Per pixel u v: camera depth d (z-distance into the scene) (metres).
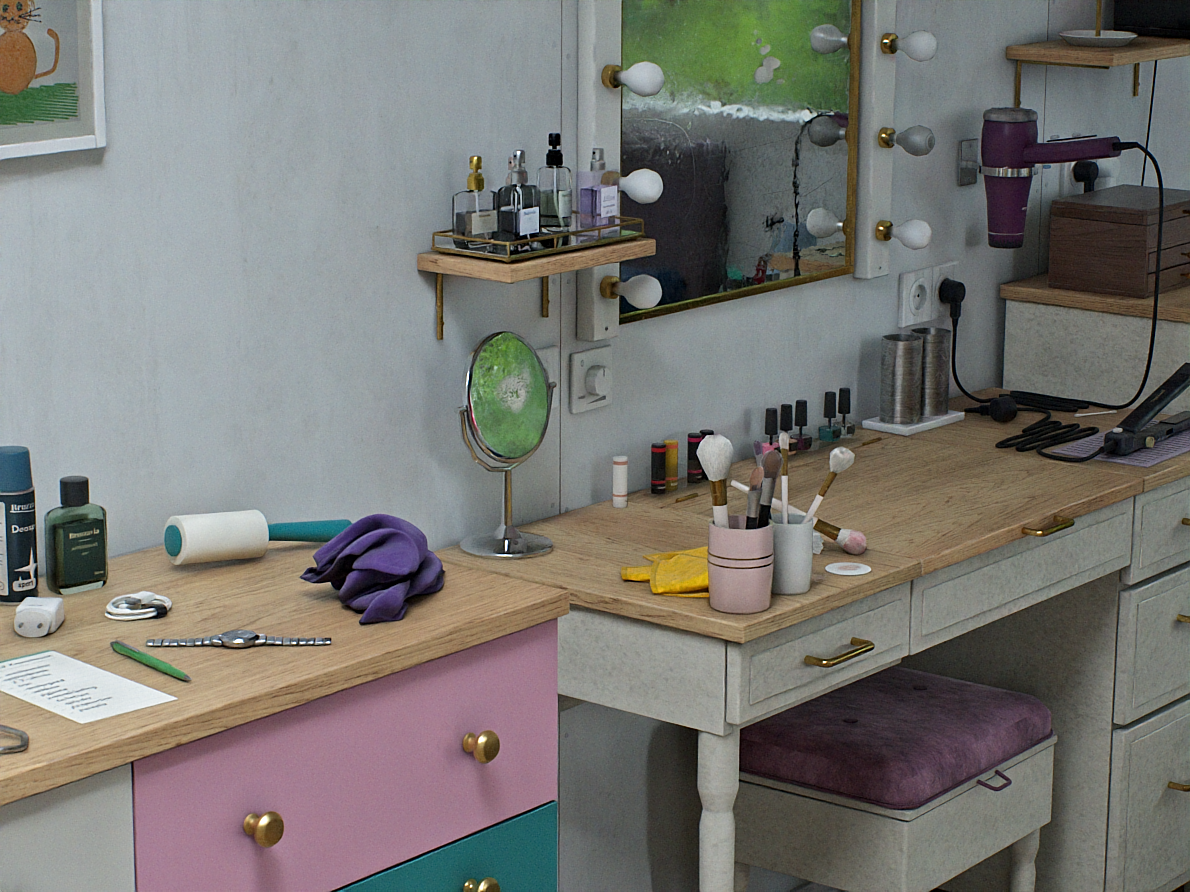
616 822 3.956
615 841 3.960
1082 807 4.107
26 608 2.847
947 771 3.765
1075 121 4.657
